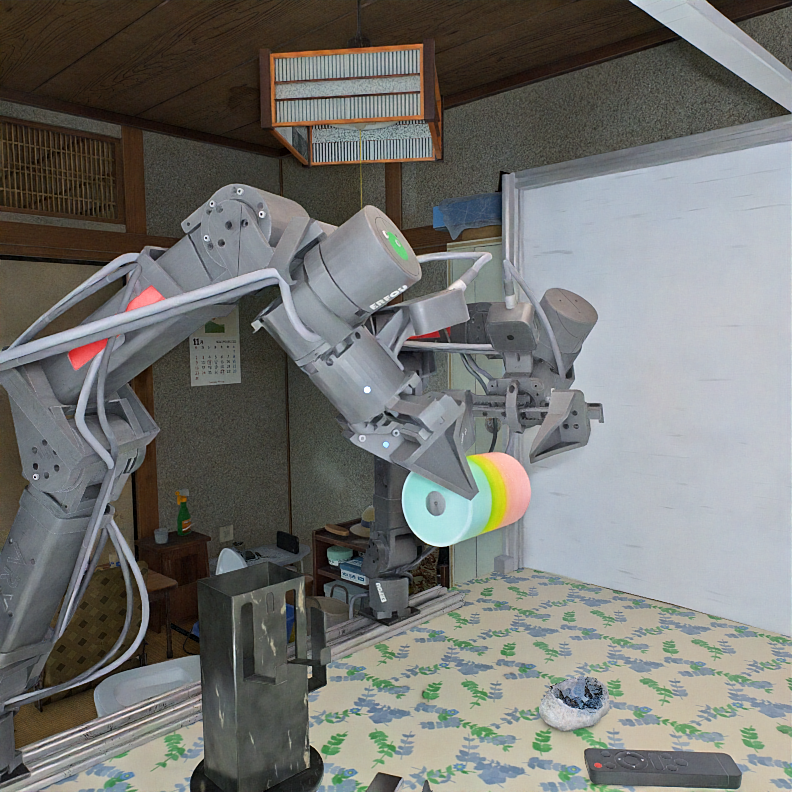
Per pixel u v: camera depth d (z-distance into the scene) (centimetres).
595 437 125.6
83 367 57.4
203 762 73.7
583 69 267.5
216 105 317.2
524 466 136.7
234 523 385.2
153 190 342.9
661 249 115.2
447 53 262.7
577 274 126.2
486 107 298.9
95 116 317.9
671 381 115.6
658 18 67.5
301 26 238.2
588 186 123.3
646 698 87.6
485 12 229.9
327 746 78.3
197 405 365.6
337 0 220.2
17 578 62.2
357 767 74.4
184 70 275.5
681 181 112.1
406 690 90.5
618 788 70.3
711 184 108.8
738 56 77.1
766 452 105.5
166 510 355.6
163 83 289.1
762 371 105.2
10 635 63.6
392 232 49.7
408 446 49.4
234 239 49.5
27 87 291.4
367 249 46.3
